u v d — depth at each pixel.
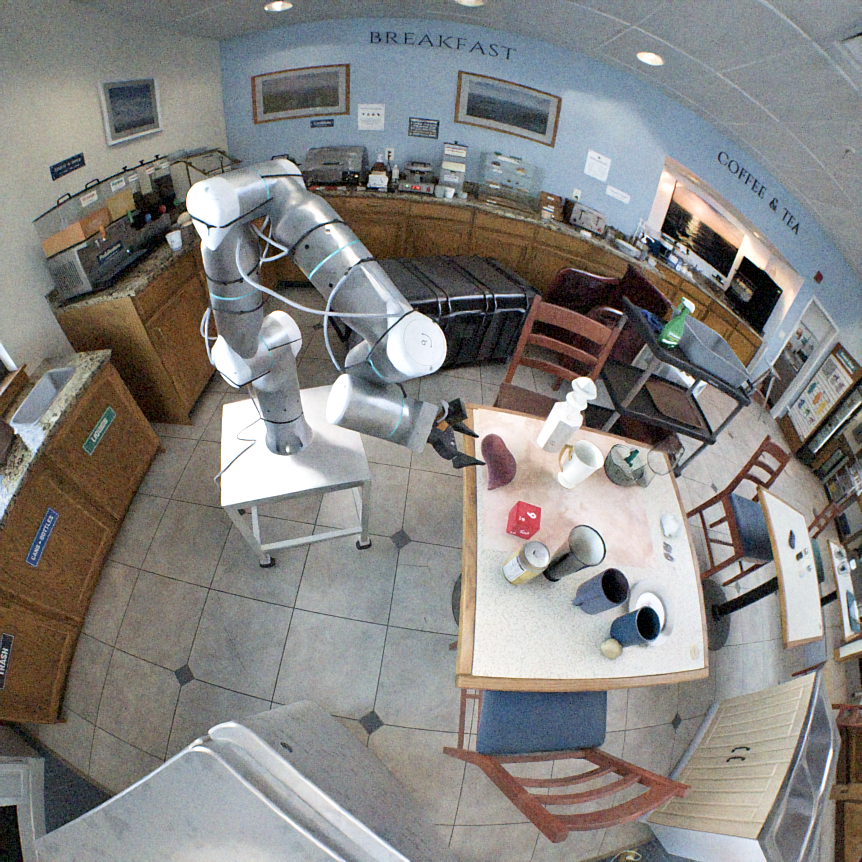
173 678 1.236
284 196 0.384
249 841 0.297
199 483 1.685
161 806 0.307
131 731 1.106
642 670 0.585
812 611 0.545
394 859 0.350
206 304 1.641
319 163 1.704
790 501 1.743
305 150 1.832
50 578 1.036
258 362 0.721
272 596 1.421
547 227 1.694
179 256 1.250
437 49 0.713
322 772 0.489
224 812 0.315
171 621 1.351
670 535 0.745
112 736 1.081
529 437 0.884
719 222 1.234
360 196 1.827
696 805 0.568
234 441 1.083
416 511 1.621
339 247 0.412
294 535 1.556
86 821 0.264
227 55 0.711
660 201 1.574
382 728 1.178
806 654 0.974
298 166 1.981
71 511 1.133
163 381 1.560
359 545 1.473
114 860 0.237
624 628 0.573
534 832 0.925
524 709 0.789
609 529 0.753
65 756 0.983
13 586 0.833
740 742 0.615
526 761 0.759
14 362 0.995
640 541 0.737
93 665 1.224
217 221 0.364
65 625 1.111
